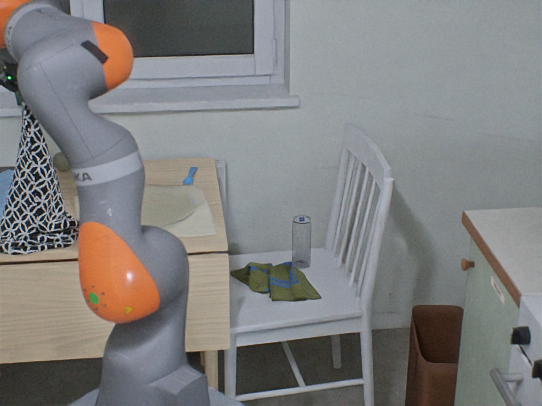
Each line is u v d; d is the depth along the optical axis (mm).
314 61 3018
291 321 2668
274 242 3271
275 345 3372
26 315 2467
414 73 3074
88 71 1749
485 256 2122
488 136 3198
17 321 2471
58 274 2428
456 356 2982
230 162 3129
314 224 3260
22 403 3064
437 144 3188
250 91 3090
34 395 3102
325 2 2943
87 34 1767
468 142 3198
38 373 3214
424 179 3237
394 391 3128
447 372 2652
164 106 2991
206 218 2585
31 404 3059
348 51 3017
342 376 3203
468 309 2349
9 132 2999
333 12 2959
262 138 3106
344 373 3219
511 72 3111
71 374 3209
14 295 2439
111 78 1784
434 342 2978
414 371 2759
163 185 2814
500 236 2150
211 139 3087
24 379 3183
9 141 3011
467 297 2353
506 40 3063
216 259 2463
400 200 3260
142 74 3071
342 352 3333
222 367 3249
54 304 2463
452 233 3338
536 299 1899
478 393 2301
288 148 3132
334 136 3133
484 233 2164
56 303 2462
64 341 2512
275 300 2760
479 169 3245
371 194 2713
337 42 3001
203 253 2523
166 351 1934
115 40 1782
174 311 1943
